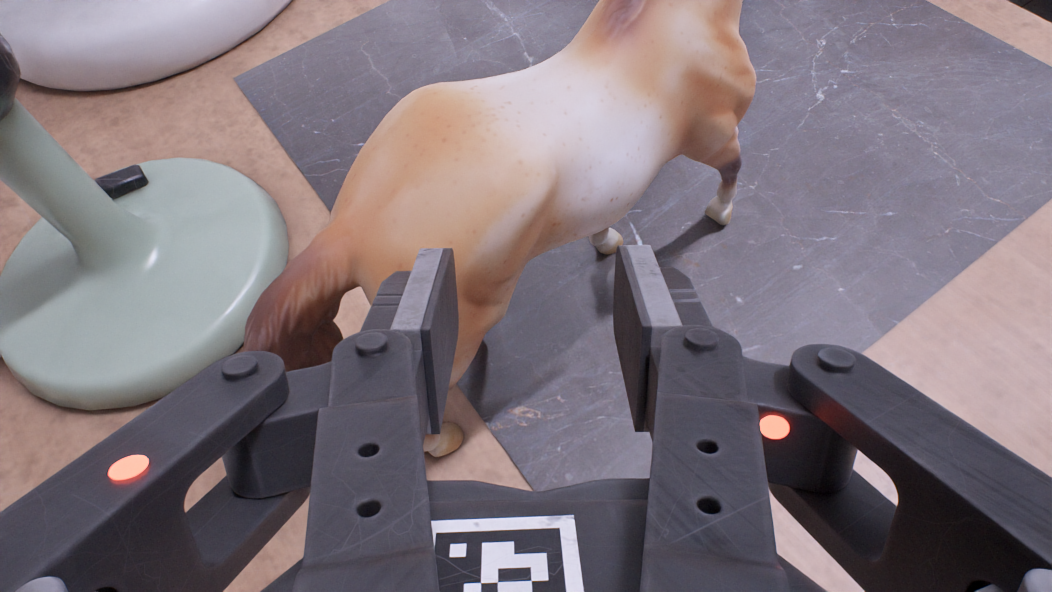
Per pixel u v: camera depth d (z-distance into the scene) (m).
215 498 0.103
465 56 0.361
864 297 0.263
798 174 0.298
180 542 0.084
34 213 0.329
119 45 0.354
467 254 0.151
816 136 0.309
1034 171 0.287
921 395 0.090
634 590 0.065
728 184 0.259
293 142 0.337
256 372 0.098
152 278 0.272
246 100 0.359
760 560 0.060
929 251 0.271
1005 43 0.330
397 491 0.069
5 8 0.368
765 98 0.324
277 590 0.066
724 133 0.203
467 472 0.241
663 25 0.169
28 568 0.068
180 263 0.276
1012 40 0.332
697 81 0.179
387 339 0.104
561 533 0.071
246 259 0.279
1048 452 0.227
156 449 0.084
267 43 0.383
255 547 0.098
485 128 0.152
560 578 0.066
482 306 0.170
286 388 0.100
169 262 0.276
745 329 0.260
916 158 0.297
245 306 0.272
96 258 0.264
